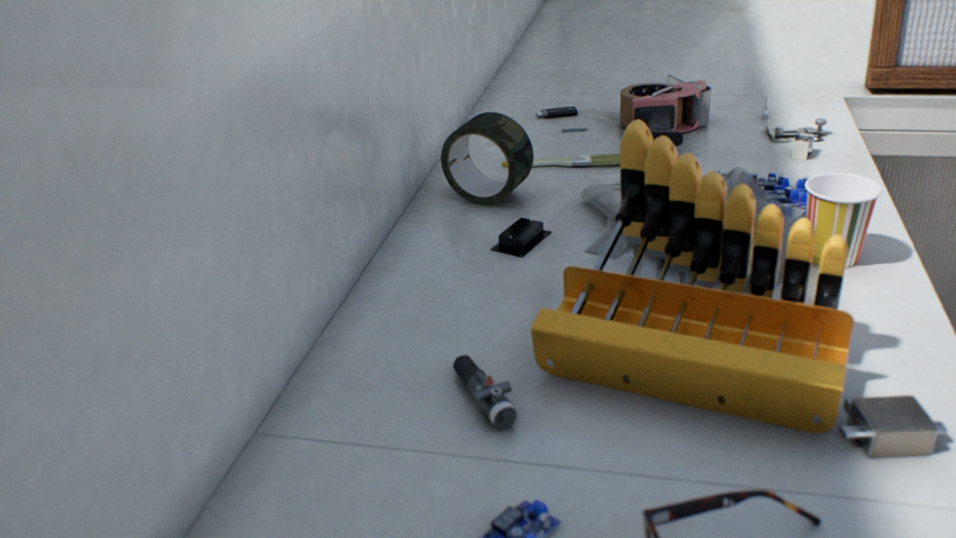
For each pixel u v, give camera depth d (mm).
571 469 700
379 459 725
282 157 790
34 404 494
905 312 872
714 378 725
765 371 701
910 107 1449
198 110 645
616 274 815
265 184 760
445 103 1343
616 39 1884
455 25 1374
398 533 650
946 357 801
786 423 725
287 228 809
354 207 980
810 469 683
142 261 587
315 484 703
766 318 770
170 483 639
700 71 1639
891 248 990
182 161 628
